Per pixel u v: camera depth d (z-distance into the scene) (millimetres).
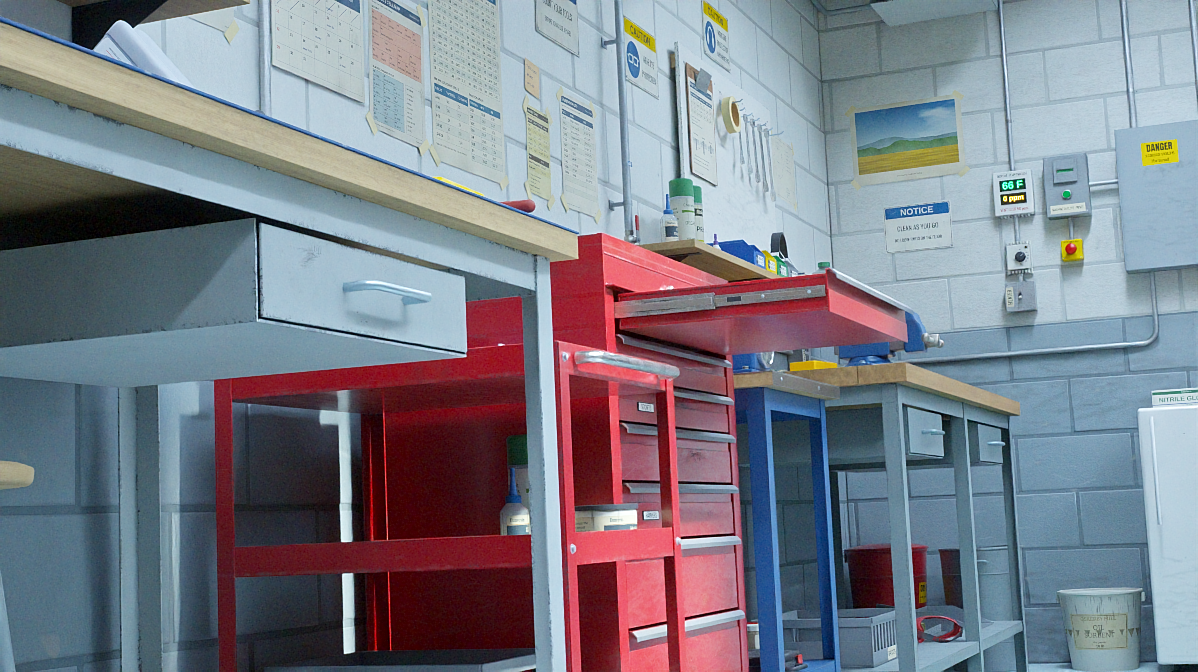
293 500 2737
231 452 2435
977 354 6016
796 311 2688
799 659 3554
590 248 2778
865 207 6244
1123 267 5868
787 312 2694
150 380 1994
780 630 3406
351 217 1657
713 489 3157
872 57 6287
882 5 5860
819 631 4453
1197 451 5233
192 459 2495
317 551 2368
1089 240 5922
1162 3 5900
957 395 4505
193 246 1541
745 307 2724
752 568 5027
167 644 2405
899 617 3891
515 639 2765
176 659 2419
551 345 2079
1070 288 5930
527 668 2480
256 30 2755
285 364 1882
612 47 4295
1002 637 5045
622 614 2714
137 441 2308
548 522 2025
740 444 4235
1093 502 5834
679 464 3037
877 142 6247
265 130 1469
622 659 2697
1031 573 5891
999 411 5278
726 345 3139
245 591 2591
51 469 2208
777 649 3381
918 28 6229
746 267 4532
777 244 5156
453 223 1833
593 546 2311
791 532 5444
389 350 1788
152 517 2287
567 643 2207
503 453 2804
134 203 1651
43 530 2183
